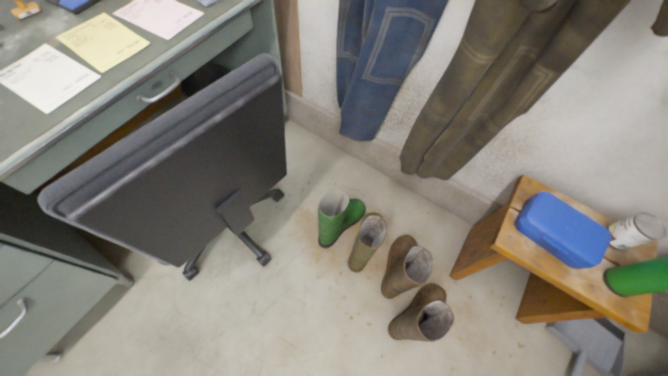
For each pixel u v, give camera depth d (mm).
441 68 887
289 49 1213
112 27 761
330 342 1089
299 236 1285
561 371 1062
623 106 687
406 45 859
